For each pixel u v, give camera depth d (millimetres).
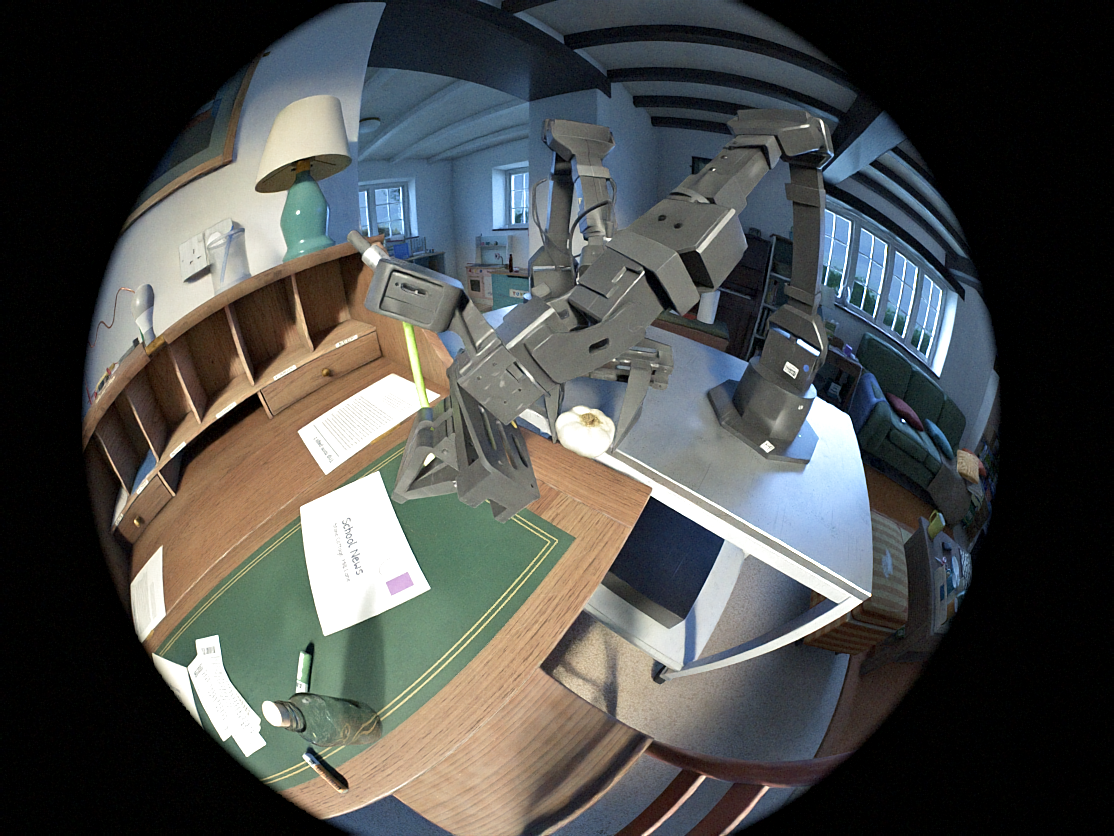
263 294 379
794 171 144
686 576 592
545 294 182
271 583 162
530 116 1139
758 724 317
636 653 665
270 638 117
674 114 1225
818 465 283
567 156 299
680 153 1633
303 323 400
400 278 114
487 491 128
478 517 260
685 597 546
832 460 287
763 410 323
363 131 1175
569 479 301
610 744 226
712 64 408
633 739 228
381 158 2146
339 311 565
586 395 417
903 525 659
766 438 322
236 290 220
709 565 606
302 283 452
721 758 96
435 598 192
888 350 1079
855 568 148
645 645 545
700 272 142
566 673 629
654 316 169
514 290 3050
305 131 173
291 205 270
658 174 1885
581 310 179
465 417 140
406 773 62
